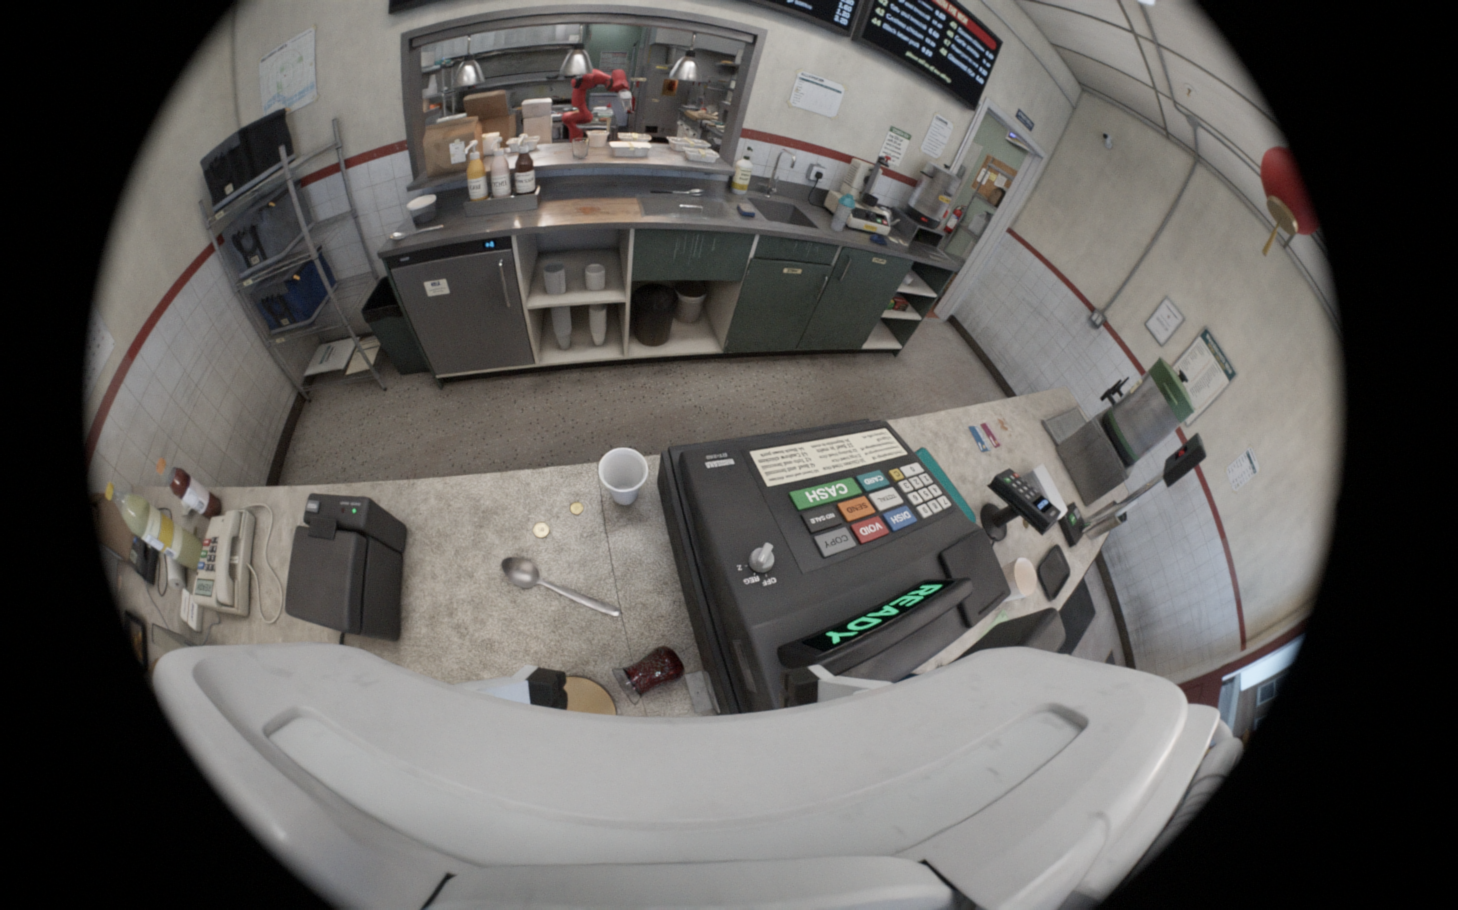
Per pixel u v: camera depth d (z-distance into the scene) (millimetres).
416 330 1286
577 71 1020
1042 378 2323
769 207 1755
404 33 503
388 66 589
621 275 1683
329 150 659
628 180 1544
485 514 477
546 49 3577
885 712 52
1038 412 996
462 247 1094
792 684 93
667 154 1519
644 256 1417
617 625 429
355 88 568
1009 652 61
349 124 686
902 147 1641
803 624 296
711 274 1589
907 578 340
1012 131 1562
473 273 1202
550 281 1444
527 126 1580
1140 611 1129
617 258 1778
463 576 410
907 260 1757
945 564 347
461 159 1084
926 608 256
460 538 442
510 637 379
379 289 1342
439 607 369
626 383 1910
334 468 1163
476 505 482
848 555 366
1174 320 1019
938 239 1955
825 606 310
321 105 505
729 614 334
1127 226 1223
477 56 3159
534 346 1623
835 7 878
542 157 1290
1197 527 795
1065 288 1953
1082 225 1626
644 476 488
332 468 1158
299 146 570
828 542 374
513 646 372
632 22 902
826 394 2166
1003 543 622
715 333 2106
